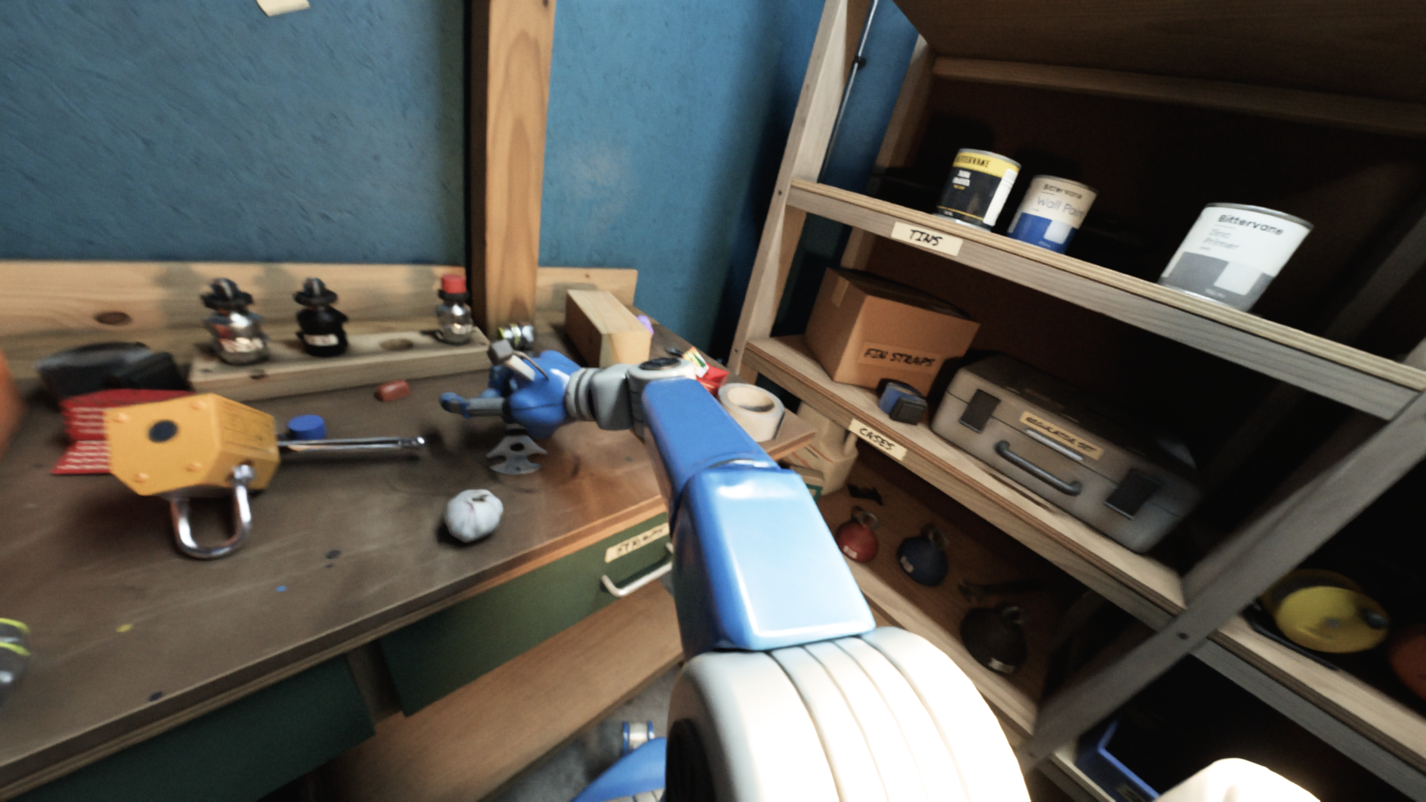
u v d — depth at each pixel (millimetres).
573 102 773
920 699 125
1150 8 563
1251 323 448
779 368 956
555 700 831
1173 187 764
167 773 276
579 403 434
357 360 521
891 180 919
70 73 399
